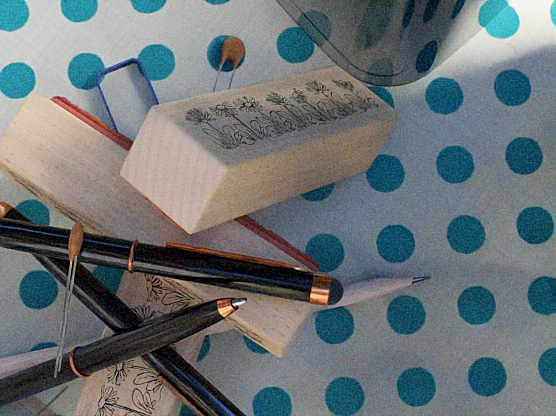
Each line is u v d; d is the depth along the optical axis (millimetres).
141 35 492
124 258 406
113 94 489
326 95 450
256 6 495
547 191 486
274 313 411
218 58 492
